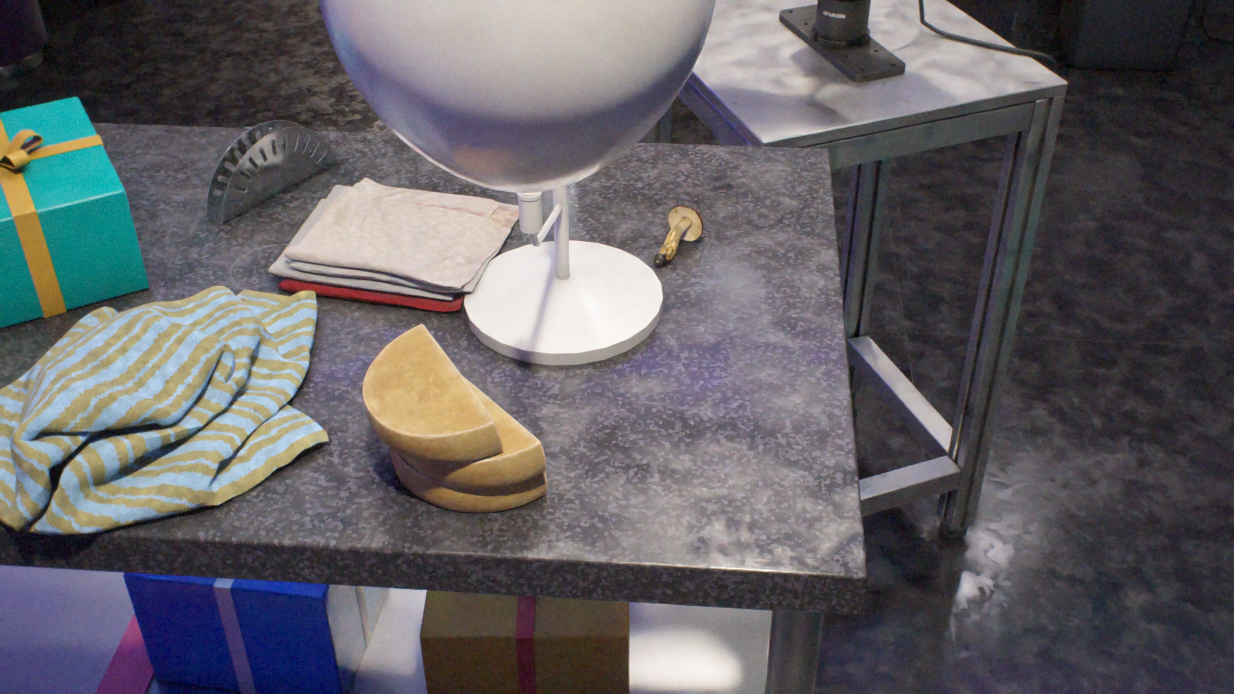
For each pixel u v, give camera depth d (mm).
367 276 1160
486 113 753
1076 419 2184
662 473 988
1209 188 2774
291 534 939
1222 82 3168
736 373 1083
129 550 948
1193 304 2442
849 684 1756
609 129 785
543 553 923
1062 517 2003
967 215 2693
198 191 1317
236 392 1016
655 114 812
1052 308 2434
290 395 1047
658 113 815
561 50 727
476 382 1074
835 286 1181
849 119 1471
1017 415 2193
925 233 2639
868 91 1526
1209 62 3255
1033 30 3409
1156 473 2080
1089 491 2048
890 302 2451
